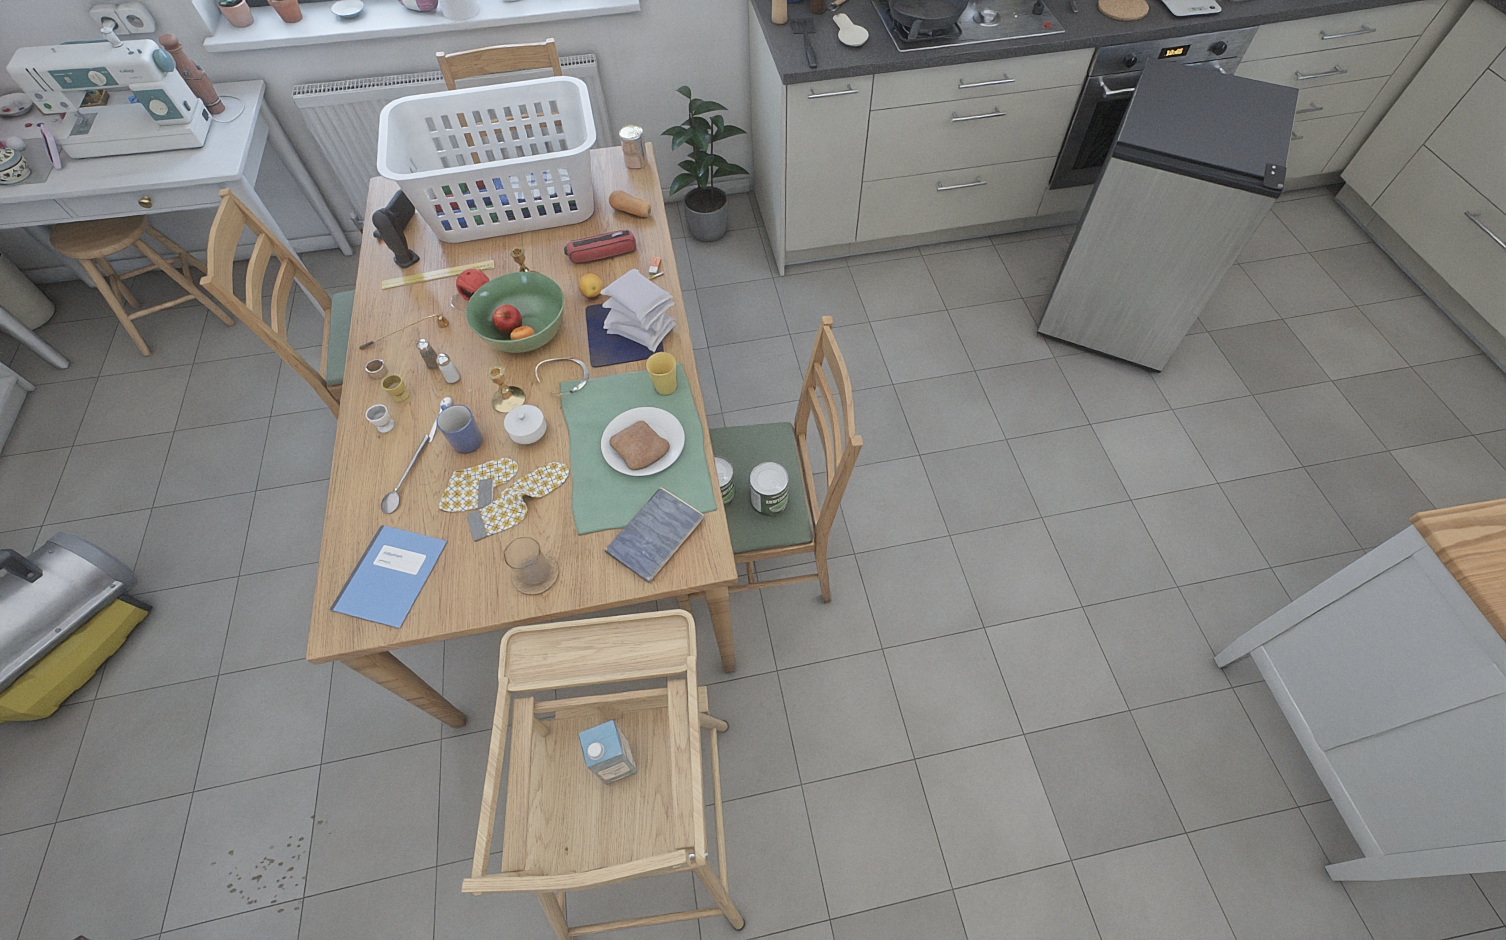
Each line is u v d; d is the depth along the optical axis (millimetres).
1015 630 2346
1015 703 2222
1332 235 3329
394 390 1867
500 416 1883
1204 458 2690
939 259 3261
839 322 3061
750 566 2256
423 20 2642
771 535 2005
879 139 2742
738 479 2101
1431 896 1955
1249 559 2472
